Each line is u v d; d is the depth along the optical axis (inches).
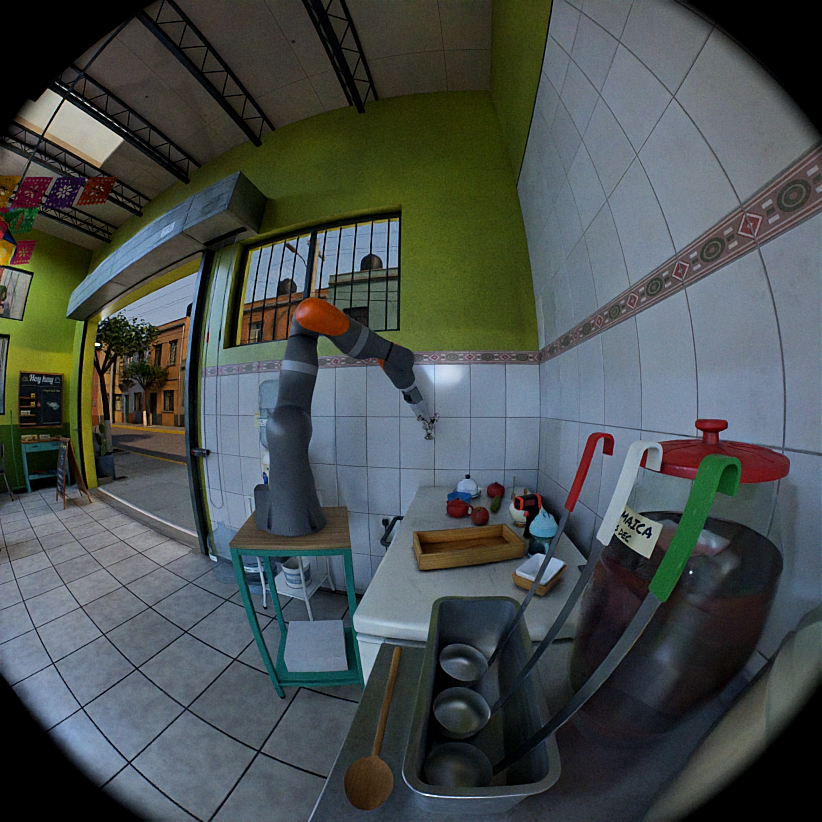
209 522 72.70
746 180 4.96
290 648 33.48
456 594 21.92
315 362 36.60
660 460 7.68
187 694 21.80
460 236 60.02
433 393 61.26
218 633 40.04
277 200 68.50
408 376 46.21
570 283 37.02
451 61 45.75
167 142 54.98
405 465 62.34
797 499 4.83
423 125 60.95
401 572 25.95
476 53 41.26
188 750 11.41
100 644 20.75
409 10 25.75
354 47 39.03
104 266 67.63
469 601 14.78
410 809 3.81
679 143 8.59
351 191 64.45
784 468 3.97
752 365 8.68
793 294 4.76
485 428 59.56
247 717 22.17
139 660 23.34
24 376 61.80
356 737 8.14
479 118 58.08
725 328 10.64
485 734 8.15
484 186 58.72
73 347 98.15
